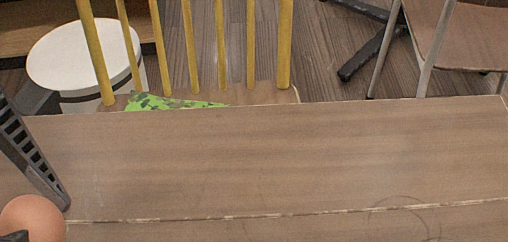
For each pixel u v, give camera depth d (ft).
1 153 1.687
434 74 5.720
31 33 6.062
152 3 3.059
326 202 1.518
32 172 1.142
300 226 1.463
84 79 3.594
